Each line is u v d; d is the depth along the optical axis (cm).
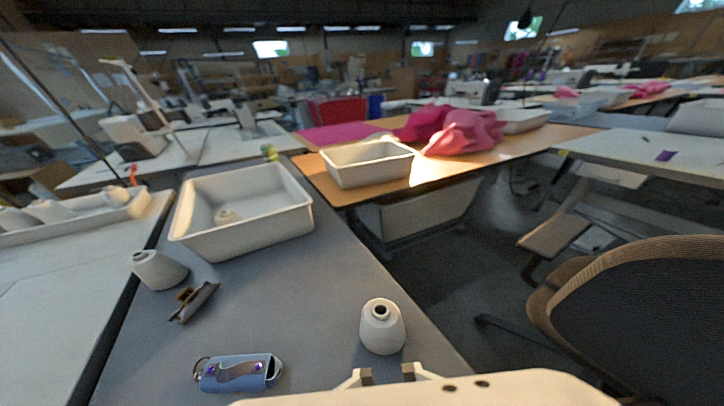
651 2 732.4
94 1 792.2
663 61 316.8
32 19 649.8
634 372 34.1
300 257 49.7
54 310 40.1
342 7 1091.3
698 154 77.9
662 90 193.3
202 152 129.0
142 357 33.4
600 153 85.0
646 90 186.9
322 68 1112.7
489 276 113.5
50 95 65.0
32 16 646.8
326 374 29.8
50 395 28.6
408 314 36.3
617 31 815.1
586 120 135.7
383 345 28.7
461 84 211.1
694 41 505.6
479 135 97.6
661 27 734.6
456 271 117.8
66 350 33.5
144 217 67.3
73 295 42.8
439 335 33.1
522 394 11.2
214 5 915.1
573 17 895.7
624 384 44.0
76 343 34.4
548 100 223.7
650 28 753.2
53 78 424.4
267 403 12.9
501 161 89.9
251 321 37.2
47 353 33.4
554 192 179.7
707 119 95.6
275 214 47.1
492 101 193.1
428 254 130.0
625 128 115.9
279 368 29.2
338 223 60.0
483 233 142.6
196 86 1044.3
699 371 26.7
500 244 132.9
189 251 54.3
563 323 39.6
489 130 110.8
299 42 1104.9
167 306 41.0
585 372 68.3
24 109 432.7
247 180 74.6
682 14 694.0
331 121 375.2
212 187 70.9
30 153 220.6
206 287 41.2
